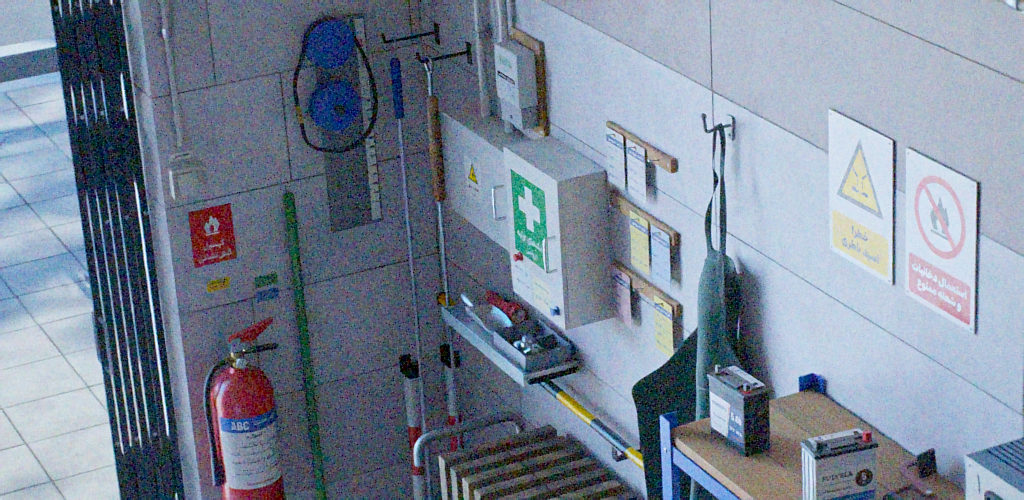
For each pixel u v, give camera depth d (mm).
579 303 5354
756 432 4388
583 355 5606
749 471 4347
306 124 5998
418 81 6097
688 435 4488
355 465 6395
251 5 5828
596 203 5286
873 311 4393
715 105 4756
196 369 6090
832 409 4550
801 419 4520
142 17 5715
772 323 4748
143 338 6158
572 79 5321
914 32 4070
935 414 4283
